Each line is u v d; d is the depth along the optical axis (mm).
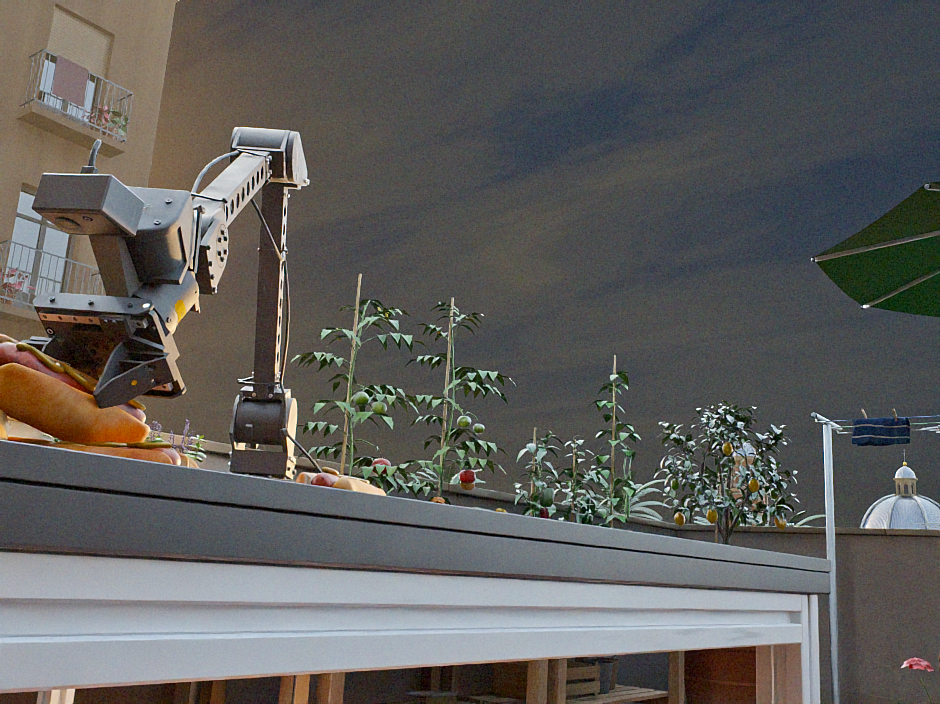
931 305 4350
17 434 2547
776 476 5181
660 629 643
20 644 300
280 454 1345
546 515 3997
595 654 574
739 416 5178
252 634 374
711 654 4748
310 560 387
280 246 1323
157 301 776
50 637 309
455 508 464
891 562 5071
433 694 3364
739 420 5173
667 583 637
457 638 472
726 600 733
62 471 306
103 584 325
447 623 482
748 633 761
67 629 324
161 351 726
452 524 461
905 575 5015
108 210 698
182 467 342
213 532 351
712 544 698
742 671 4703
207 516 350
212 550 350
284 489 379
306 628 408
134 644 332
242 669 367
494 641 495
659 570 629
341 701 2605
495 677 3886
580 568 551
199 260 839
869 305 4356
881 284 4150
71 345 770
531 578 529
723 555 711
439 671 3751
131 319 724
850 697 5045
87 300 739
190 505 344
